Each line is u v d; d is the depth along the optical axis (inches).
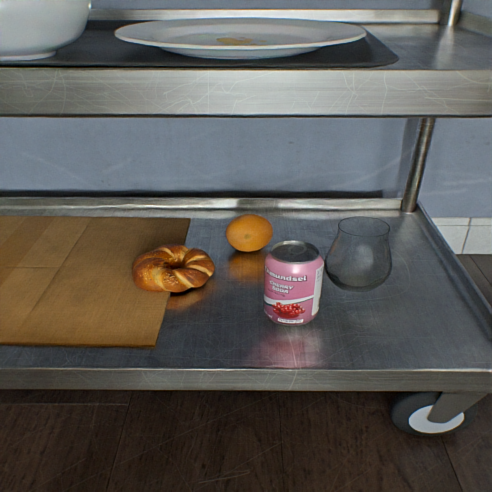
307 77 15.16
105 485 24.72
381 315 27.26
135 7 32.98
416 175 36.07
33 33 18.44
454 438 27.08
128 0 32.74
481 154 38.72
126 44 23.28
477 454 26.22
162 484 24.76
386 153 38.74
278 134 37.92
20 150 38.84
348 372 22.66
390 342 25.38
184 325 26.54
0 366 22.78
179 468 25.53
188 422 28.02
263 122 37.40
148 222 36.29
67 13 18.72
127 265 31.33
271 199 38.16
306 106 15.67
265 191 40.72
